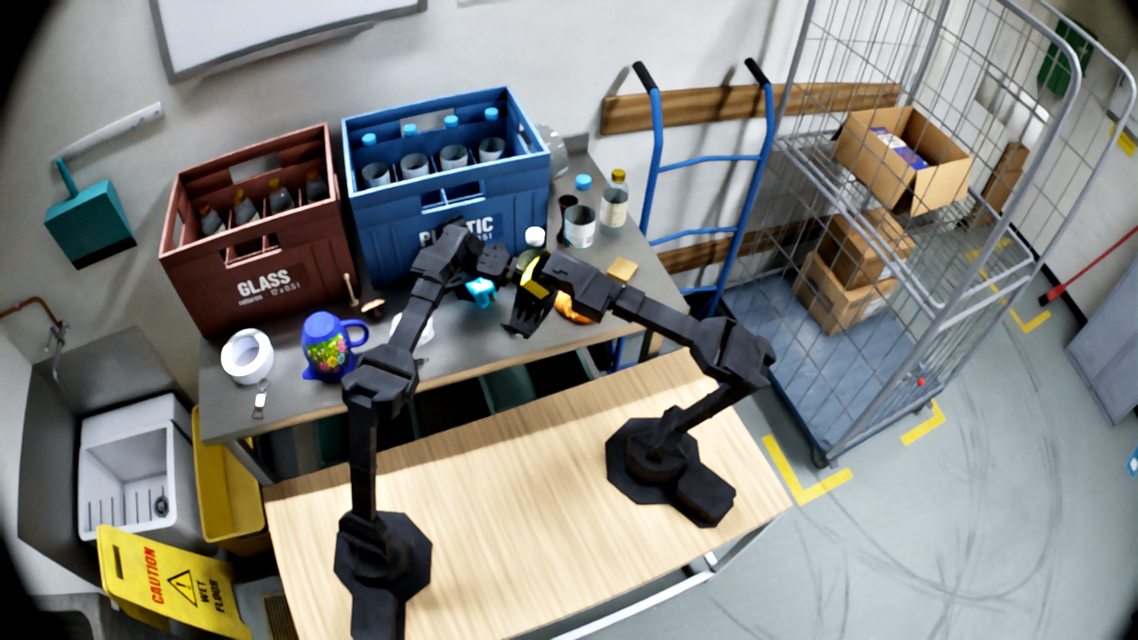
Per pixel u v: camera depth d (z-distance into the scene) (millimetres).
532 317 979
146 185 1078
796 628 1611
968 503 1899
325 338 996
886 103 1768
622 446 1234
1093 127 2183
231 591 1457
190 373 1598
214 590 1369
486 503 1137
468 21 1179
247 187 1180
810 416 1931
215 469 1660
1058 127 776
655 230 2002
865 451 2046
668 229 2024
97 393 1435
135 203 1092
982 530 1819
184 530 1375
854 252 1926
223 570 1482
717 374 855
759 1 1398
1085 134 2263
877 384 2035
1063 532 1777
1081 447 2066
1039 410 2204
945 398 2223
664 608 1654
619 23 1327
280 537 1026
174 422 1553
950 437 2097
